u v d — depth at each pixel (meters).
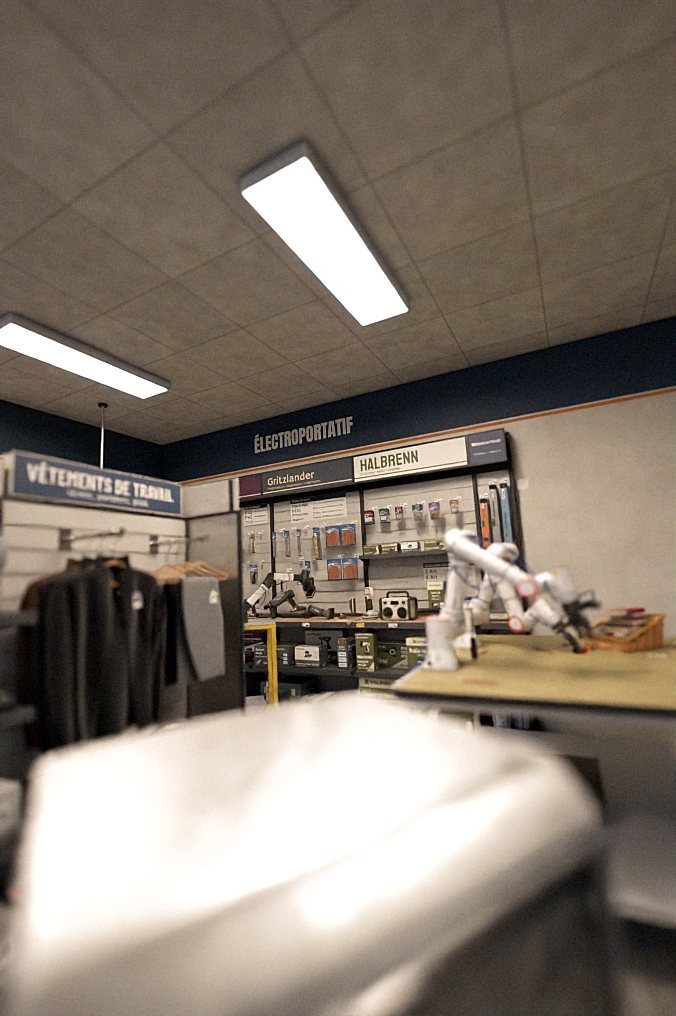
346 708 1.030
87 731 1.681
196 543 2.624
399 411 4.047
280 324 3.005
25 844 0.700
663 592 3.005
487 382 3.700
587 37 1.430
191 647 2.130
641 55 1.487
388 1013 0.449
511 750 0.745
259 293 2.666
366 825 0.546
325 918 0.451
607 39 1.437
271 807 0.599
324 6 1.321
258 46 1.415
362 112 1.640
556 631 2.321
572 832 0.624
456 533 2.108
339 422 4.332
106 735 1.722
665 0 1.338
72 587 1.661
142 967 0.380
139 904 0.426
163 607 2.006
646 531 3.084
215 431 5.092
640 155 1.864
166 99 1.559
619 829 1.755
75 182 1.864
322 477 4.124
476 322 3.096
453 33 1.405
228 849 0.509
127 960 0.380
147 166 1.811
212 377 3.737
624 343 3.256
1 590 1.771
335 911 0.458
